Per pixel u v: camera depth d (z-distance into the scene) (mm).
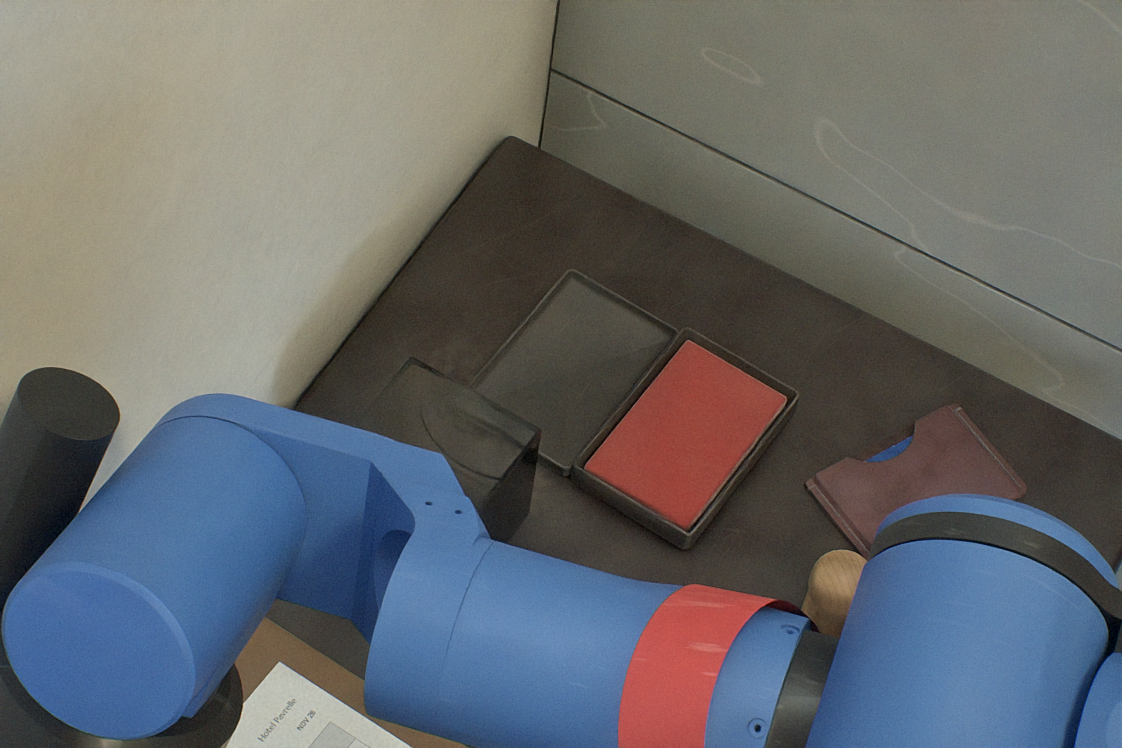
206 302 1288
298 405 1464
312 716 1357
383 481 923
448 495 918
